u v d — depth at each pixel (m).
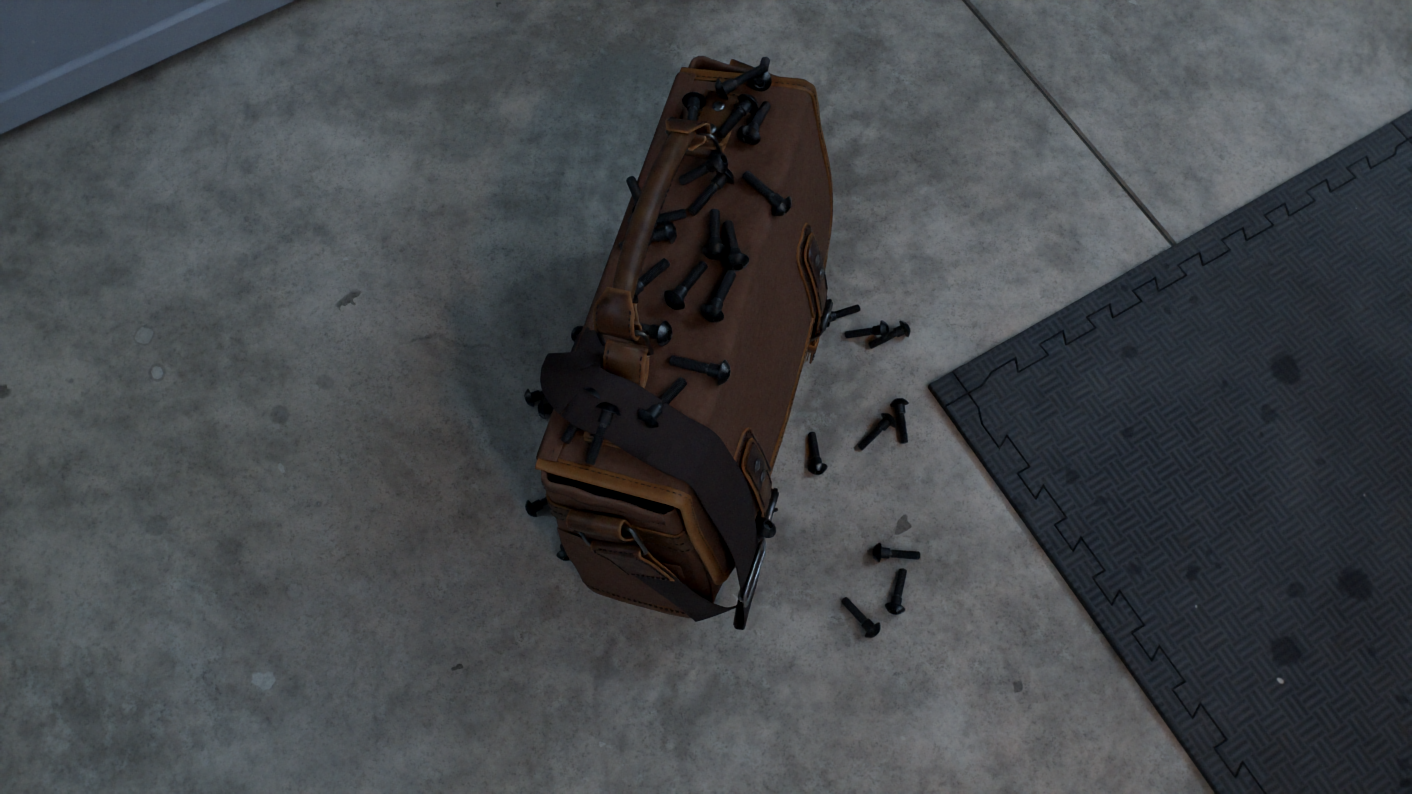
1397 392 1.188
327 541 1.151
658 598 1.061
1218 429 1.175
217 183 1.318
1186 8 1.397
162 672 1.102
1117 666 1.093
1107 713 1.076
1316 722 1.061
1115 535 1.133
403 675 1.099
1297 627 1.095
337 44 1.393
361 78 1.372
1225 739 1.057
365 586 1.133
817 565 1.135
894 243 1.274
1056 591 1.122
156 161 1.331
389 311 1.250
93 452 1.191
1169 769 1.056
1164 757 1.060
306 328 1.244
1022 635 1.106
